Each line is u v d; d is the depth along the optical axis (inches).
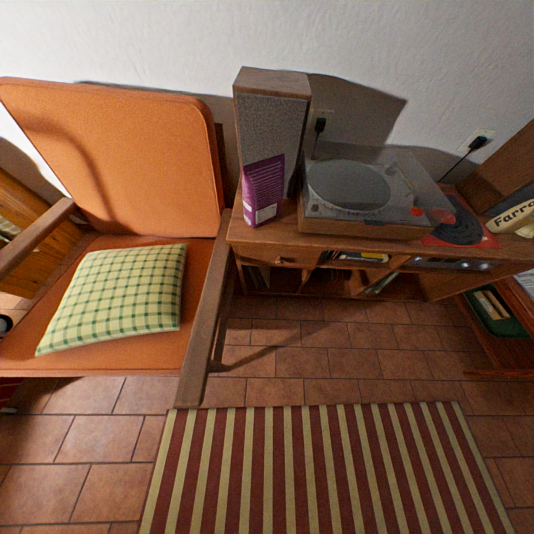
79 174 23.51
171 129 20.44
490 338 36.41
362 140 27.86
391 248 22.20
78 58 20.78
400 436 31.34
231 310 40.83
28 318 21.16
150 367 19.27
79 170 23.14
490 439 32.40
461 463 30.16
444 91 22.65
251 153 19.50
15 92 18.22
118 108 19.21
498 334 36.87
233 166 32.05
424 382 36.42
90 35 19.27
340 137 27.55
